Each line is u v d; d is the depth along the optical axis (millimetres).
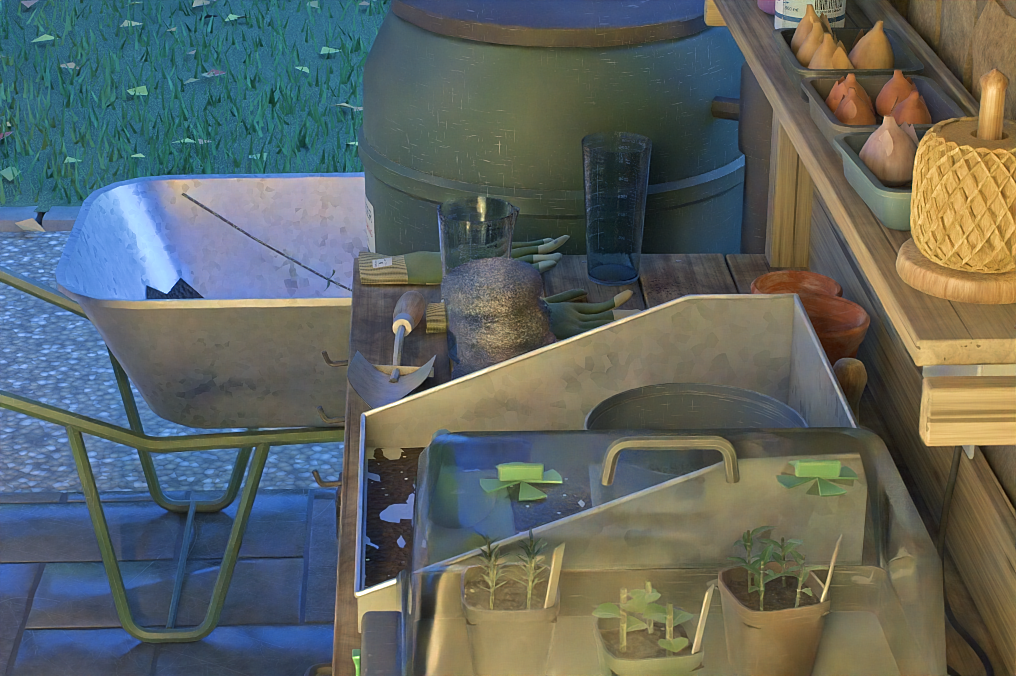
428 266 2442
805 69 1882
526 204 2566
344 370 3258
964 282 1467
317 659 3380
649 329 2005
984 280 1466
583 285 2438
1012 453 1791
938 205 1471
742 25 2163
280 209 3669
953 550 1843
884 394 2104
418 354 2254
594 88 2536
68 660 3371
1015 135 1479
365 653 1585
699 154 2611
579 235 2586
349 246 3678
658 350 2014
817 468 1530
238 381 3263
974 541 1774
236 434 3347
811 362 1919
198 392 3275
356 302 2387
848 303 2123
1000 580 1697
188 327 3186
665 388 1894
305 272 3677
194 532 3767
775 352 2020
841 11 2107
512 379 2018
